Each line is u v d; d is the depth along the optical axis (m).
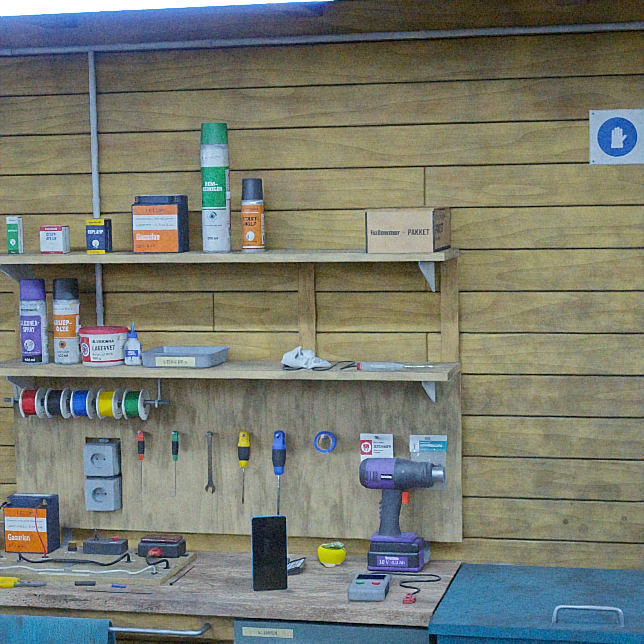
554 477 3.442
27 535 3.578
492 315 3.440
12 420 3.739
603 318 3.383
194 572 3.433
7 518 3.586
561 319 3.405
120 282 3.641
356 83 3.466
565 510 3.443
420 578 3.343
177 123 3.570
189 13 3.538
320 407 3.528
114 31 3.585
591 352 3.396
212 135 3.366
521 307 3.423
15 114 3.662
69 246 3.662
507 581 3.276
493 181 3.411
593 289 3.382
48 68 3.632
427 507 3.491
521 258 3.412
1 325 3.723
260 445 3.571
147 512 3.653
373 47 3.446
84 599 3.258
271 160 3.525
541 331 3.418
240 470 3.588
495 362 3.449
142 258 3.377
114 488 3.636
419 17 3.415
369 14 3.440
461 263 3.445
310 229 3.520
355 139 3.475
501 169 3.404
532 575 3.321
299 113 3.500
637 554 3.414
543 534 3.460
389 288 3.490
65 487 3.697
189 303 3.605
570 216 3.379
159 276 3.616
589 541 3.450
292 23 3.484
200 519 3.623
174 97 3.566
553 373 3.421
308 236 3.522
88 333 3.492
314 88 3.486
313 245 3.522
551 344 3.415
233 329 3.585
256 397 3.562
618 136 3.335
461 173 3.426
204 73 3.544
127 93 3.592
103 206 3.633
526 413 3.444
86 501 3.650
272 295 3.555
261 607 3.166
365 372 3.304
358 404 3.506
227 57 3.527
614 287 3.371
